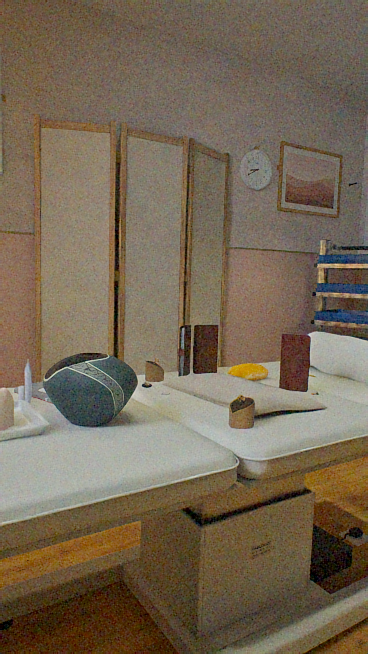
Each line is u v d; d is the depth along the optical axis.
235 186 3.044
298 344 1.319
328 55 2.889
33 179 2.375
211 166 2.804
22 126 2.320
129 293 2.518
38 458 0.803
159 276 2.604
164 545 1.236
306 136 3.324
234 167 3.024
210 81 2.861
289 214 3.318
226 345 3.143
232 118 2.975
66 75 2.406
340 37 2.670
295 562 1.275
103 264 2.449
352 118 3.552
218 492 0.856
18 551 0.670
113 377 0.941
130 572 1.363
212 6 2.398
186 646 1.102
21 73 2.292
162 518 1.240
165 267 2.618
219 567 1.131
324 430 1.007
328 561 1.431
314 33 2.634
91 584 1.348
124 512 0.743
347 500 2.016
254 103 3.053
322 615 1.203
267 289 3.283
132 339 2.557
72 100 2.435
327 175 3.462
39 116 2.303
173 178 2.584
